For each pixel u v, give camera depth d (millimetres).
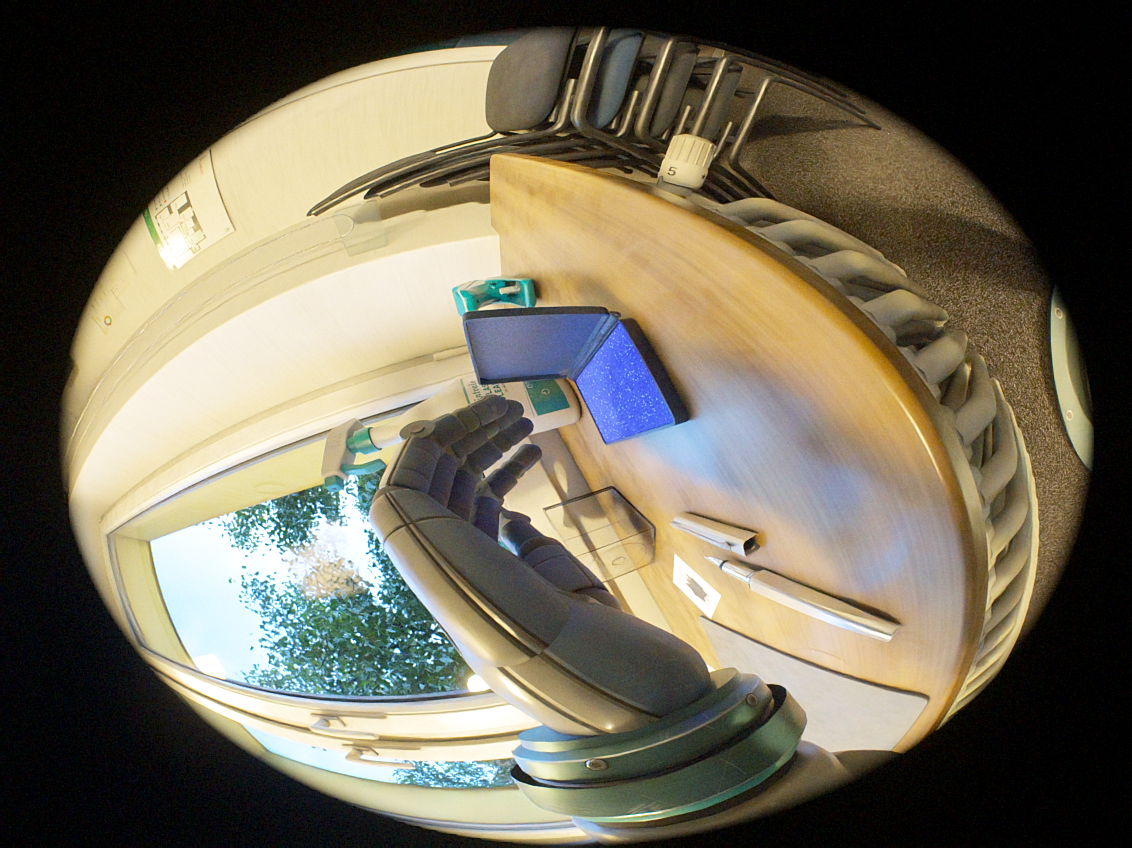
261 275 256
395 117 192
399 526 60
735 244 74
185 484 283
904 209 194
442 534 58
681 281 106
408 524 60
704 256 88
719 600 178
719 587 173
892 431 55
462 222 328
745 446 116
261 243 341
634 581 355
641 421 177
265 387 354
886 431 56
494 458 146
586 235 146
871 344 54
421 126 263
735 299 88
